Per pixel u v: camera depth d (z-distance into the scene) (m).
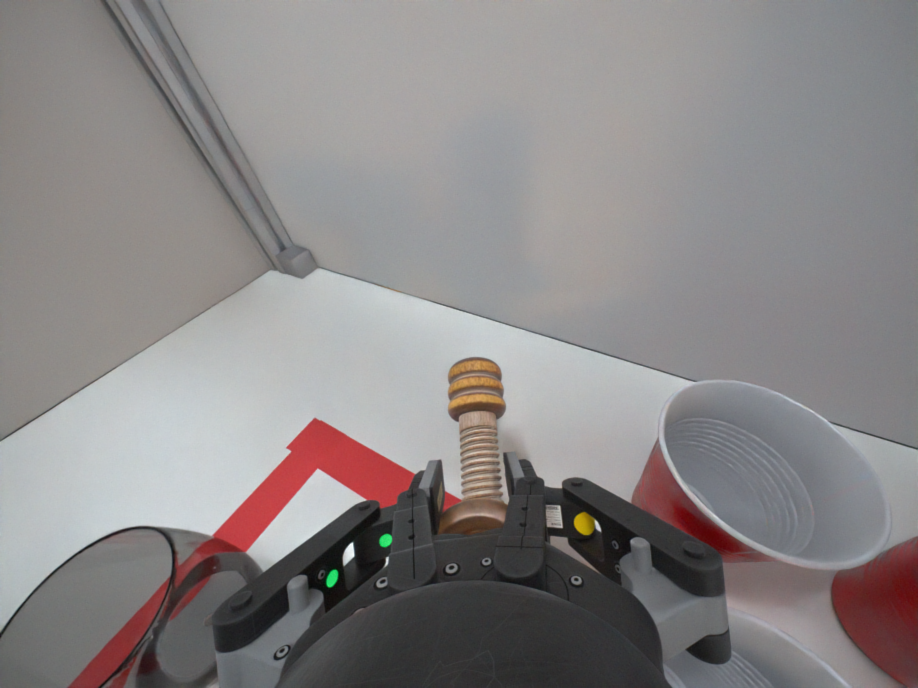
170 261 0.421
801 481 0.180
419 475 0.165
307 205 0.435
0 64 0.279
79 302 0.361
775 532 0.186
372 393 0.347
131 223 0.379
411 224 0.367
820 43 0.155
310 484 0.284
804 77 0.164
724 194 0.212
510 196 0.286
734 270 0.241
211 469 0.301
